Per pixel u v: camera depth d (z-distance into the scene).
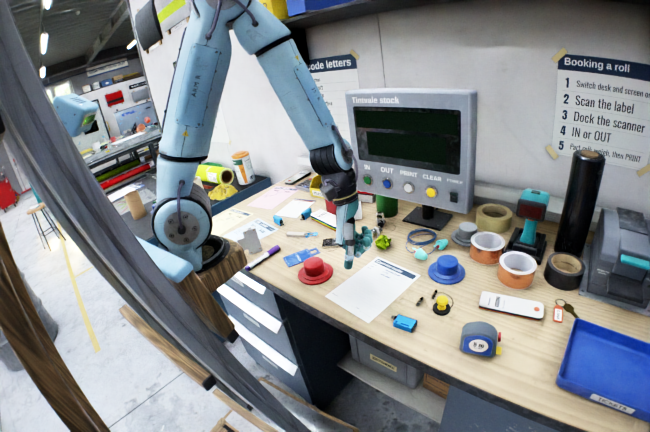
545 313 0.615
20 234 4.334
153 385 1.599
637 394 0.383
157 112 2.660
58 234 3.940
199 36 0.454
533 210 0.684
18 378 1.591
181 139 0.515
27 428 1.243
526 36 0.724
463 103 0.655
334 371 1.382
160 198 0.556
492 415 0.561
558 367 0.495
